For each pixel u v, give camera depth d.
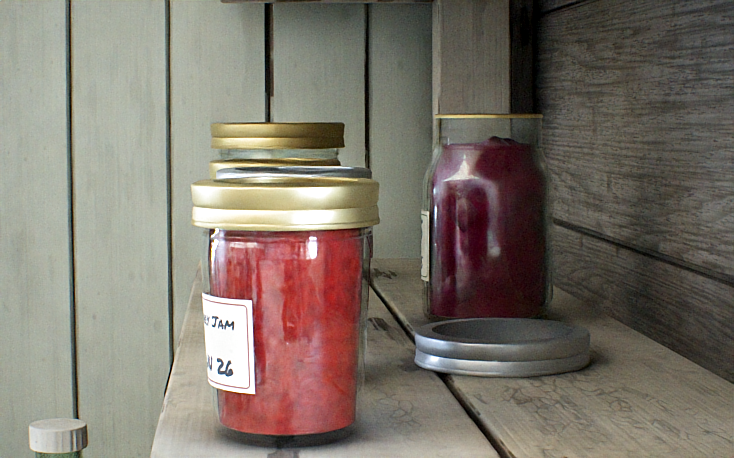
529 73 1.309
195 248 1.318
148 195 1.312
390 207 1.331
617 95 1.024
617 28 1.021
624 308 1.011
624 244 1.043
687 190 0.865
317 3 1.311
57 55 1.295
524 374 0.712
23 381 1.314
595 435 0.581
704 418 0.610
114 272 1.314
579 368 0.730
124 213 1.311
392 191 1.330
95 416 1.322
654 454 0.547
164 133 1.308
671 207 0.898
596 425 0.600
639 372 0.721
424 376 0.716
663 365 0.740
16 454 1.319
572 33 1.160
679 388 0.678
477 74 1.258
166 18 1.302
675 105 0.887
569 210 1.180
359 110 1.322
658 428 0.592
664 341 0.914
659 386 0.683
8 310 1.308
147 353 1.322
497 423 0.606
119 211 1.310
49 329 1.313
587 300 1.121
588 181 1.114
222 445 0.567
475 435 0.584
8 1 1.287
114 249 1.313
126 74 1.302
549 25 1.245
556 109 1.223
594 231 1.100
